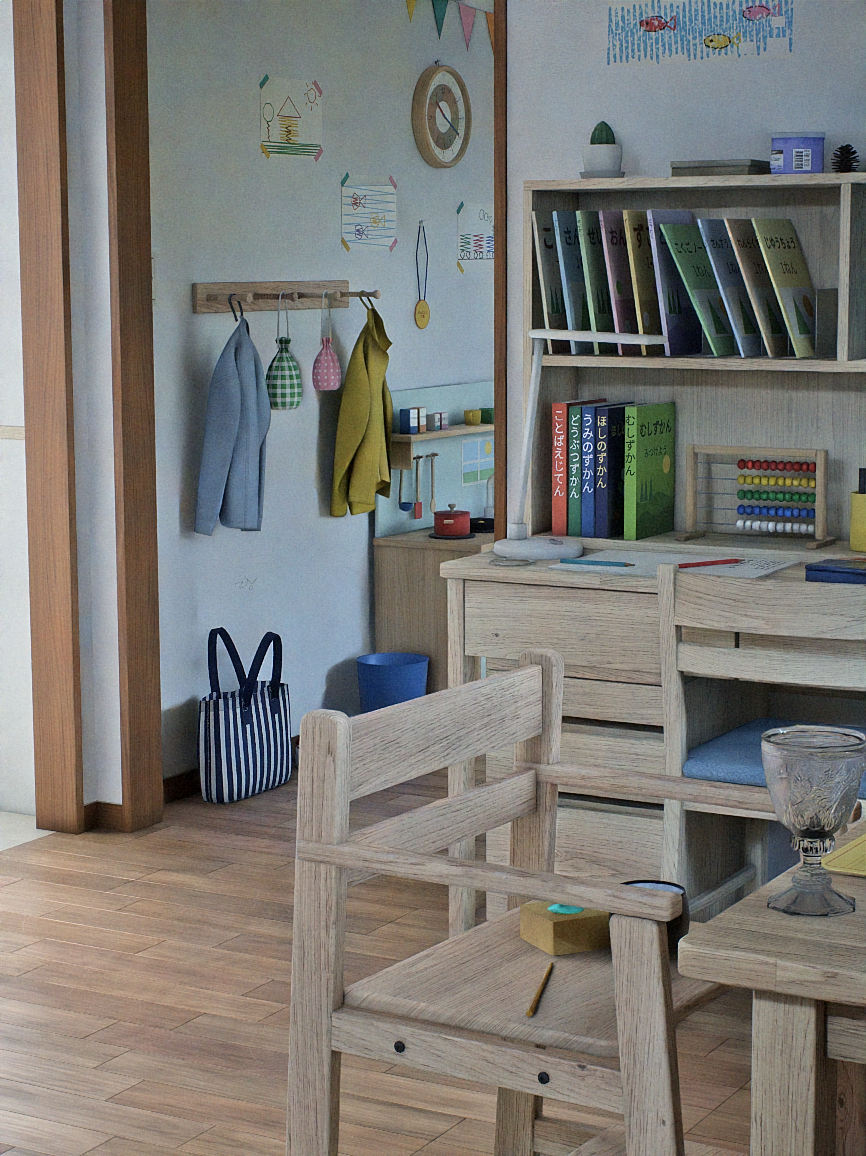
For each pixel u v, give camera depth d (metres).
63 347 5.020
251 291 5.612
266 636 5.481
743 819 4.231
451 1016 2.274
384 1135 3.386
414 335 6.354
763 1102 1.916
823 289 4.112
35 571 5.136
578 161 4.445
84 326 5.087
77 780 5.156
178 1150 3.332
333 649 6.088
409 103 6.250
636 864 3.999
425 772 2.449
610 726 4.030
